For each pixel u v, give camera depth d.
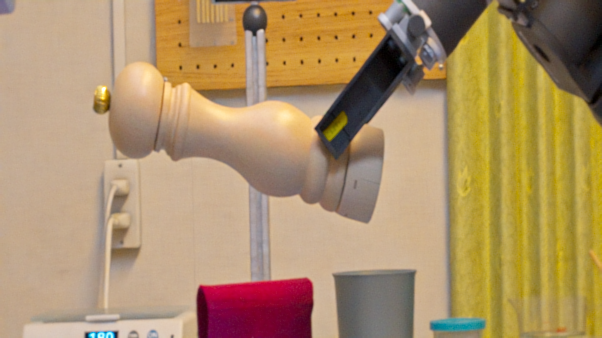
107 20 2.527
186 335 2.162
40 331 2.141
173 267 2.518
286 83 2.487
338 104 1.315
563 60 1.356
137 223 2.498
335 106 1.312
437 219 2.491
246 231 2.511
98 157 2.527
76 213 2.529
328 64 2.483
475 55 2.463
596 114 1.378
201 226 2.515
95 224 2.527
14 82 2.536
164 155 2.520
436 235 2.491
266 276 1.805
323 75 2.484
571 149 2.430
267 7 2.490
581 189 2.409
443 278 2.490
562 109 2.453
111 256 2.525
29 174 2.534
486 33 2.472
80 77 2.529
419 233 2.493
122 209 2.500
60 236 2.530
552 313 2.421
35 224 2.533
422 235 2.492
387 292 2.290
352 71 2.481
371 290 2.288
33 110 2.534
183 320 2.149
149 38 2.522
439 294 2.490
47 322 2.161
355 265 2.499
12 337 2.535
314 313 2.503
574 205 2.417
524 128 2.465
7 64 2.537
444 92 2.491
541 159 2.411
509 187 2.425
